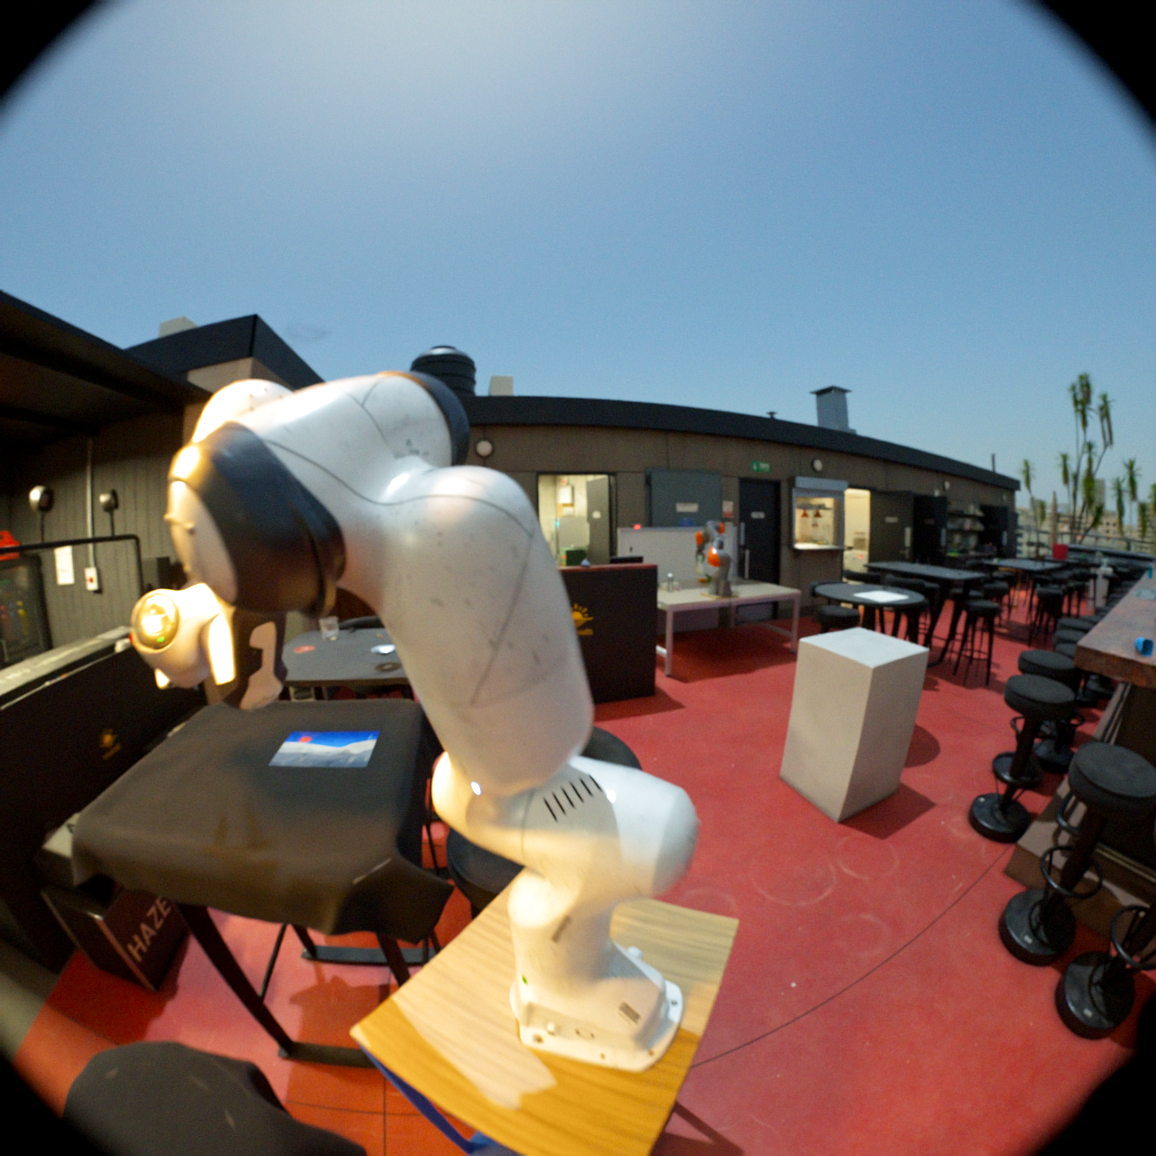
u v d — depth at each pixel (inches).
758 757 98.85
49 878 19.85
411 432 9.42
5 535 53.00
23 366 27.36
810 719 80.16
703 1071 26.91
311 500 6.87
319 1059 24.31
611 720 126.50
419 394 10.14
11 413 35.47
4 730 22.75
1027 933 24.42
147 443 73.52
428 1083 9.86
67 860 21.21
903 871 50.71
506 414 182.76
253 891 16.91
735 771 93.98
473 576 7.74
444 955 17.92
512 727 9.06
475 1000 15.11
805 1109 18.11
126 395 53.32
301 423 7.20
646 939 19.30
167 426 74.70
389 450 8.69
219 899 16.37
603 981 13.45
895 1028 23.95
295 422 7.13
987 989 21.67
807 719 81.09
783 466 227.23
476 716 8.81
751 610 236.38
